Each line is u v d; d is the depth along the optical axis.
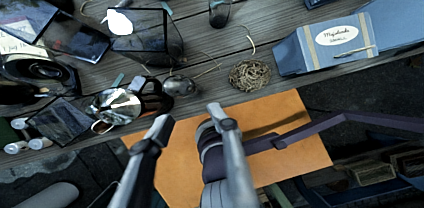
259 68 0.177
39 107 0.217
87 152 1.062
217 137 0.245
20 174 1.079
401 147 0.809
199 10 0.201
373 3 0.175
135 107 0.118
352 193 0.981
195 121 0.374
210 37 0.206
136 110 0.118
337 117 0.231
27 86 0.198
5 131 0.205
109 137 0.224
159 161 0.388
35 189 1.097
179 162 0.389
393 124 0.169
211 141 0.232
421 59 1.000
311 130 0.233
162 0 0.199
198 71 0.212
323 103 1.034
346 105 1.038
